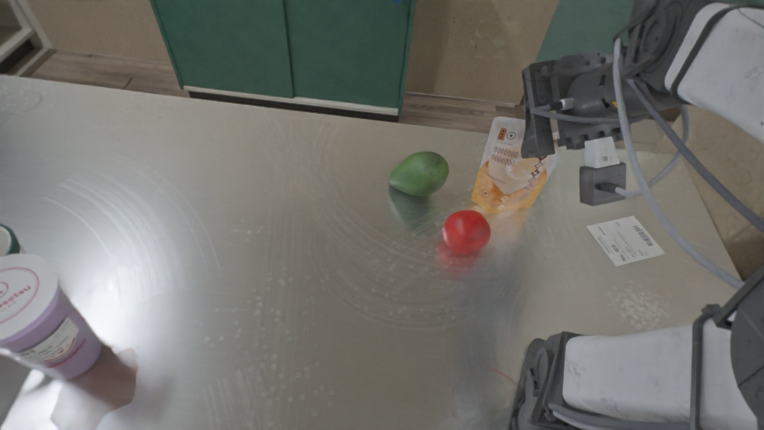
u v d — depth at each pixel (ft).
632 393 0.902
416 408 1.562
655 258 2.050
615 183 1.538
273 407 1.533
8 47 6.881
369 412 1.543
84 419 1.472
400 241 2.015
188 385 1.561
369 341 1.705
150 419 1.486
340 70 6.219
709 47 0.867
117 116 2.418
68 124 2.353
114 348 1.627
